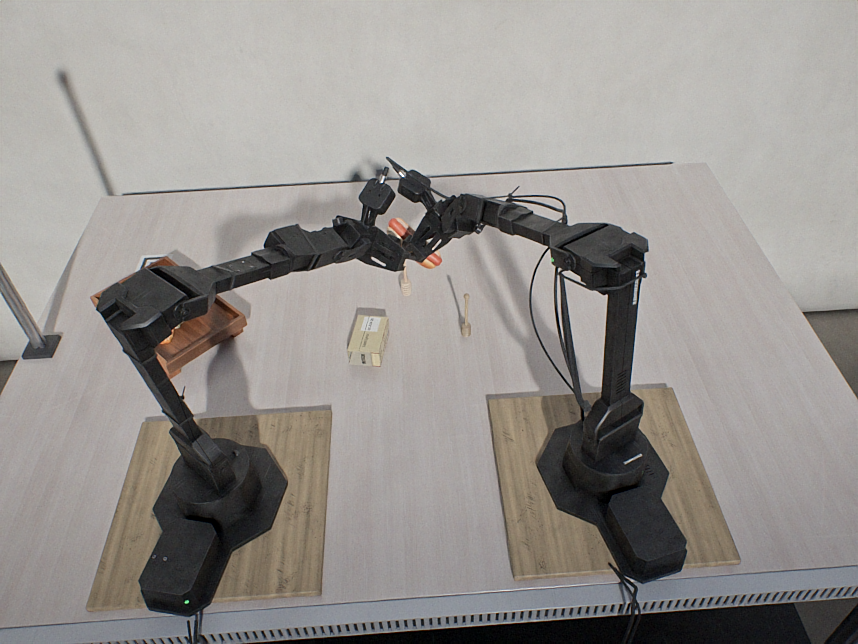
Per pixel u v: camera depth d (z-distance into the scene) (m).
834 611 1.793
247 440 1.261
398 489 1.196
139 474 1.214
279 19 1.747
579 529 1.117
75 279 1.625
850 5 1.808
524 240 1.687
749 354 1.399
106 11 1.710
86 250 1.704
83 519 1.170
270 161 2.018
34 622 1.046
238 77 1.843
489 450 1.249
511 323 1.481
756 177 2.155
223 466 1.063
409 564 1.097
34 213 2.090
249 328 1.491
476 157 2.049
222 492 1.089
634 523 1.063
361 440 1.272
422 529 1.140
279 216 1.785
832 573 1.072
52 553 1.127
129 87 1.844
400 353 1.427
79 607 1.061
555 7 1.767
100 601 1.052
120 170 2.009
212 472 1.054
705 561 1.073
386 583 1.076
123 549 1.113
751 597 1.072
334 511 1.168
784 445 1.240
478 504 1.171
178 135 1.945
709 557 1.077
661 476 1.173
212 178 2.045
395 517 1.157
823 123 2.040
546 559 1.082
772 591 1.054
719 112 1.996
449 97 1.916
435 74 1.869
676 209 1.762
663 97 1.954
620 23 1.805
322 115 1.930
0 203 2.060
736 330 1.449
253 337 1.471
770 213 2.254
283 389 1.365
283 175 2.052
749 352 1.403
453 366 1.397
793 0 1.791
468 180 1.883
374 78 1.866
